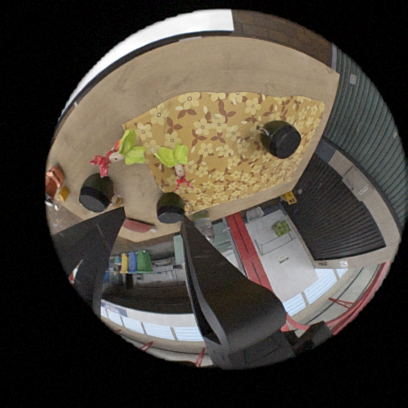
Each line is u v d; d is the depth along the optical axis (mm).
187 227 58
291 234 2681
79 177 134
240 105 187
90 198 128
